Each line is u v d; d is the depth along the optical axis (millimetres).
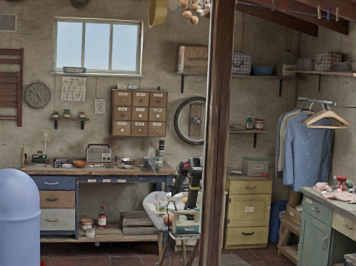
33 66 5368
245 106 5913
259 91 5927
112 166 5172
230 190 5558
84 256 5244
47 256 5179
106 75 5512
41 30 5340
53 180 4977
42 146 5488
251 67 5872
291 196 5636
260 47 5866
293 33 5931
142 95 5465
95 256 5263
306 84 5799
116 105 5437
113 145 5649
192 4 3728
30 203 3879
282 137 5136
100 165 5279
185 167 3463
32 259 3942
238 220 5628
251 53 5852
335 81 5194
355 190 4232
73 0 5324
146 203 3918
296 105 6034
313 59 5298
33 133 5452
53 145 5512
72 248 5454
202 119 5824
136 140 5695
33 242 3939
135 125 5488
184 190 5480
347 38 4972
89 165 5177
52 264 4975
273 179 5640
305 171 5125
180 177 3587
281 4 4777
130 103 5449
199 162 3363
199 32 5697
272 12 5409
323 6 4216
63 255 5235
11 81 5307
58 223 5037
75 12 5391
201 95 5789
